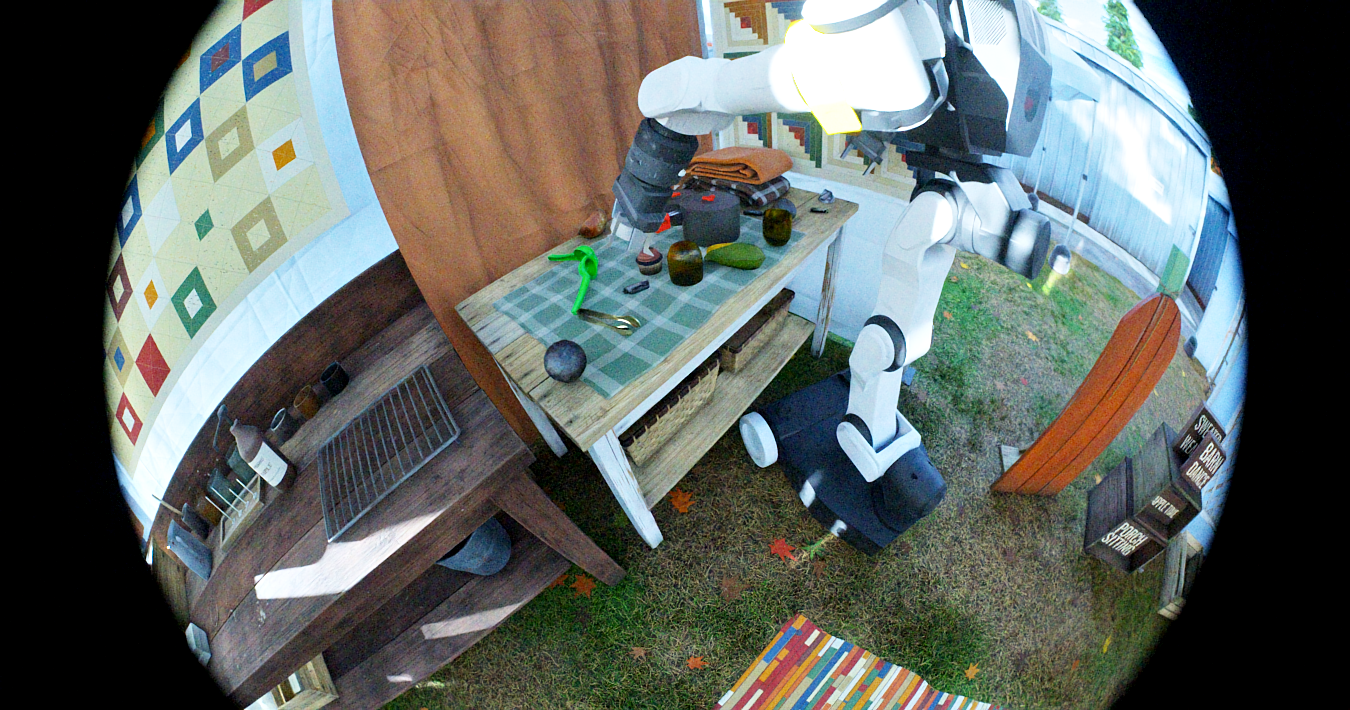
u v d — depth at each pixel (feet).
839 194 4.092
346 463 1.355
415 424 1.553
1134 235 6.710
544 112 2.781
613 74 3.128
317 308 1.792
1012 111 0.829
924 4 0.458
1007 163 12.565
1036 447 2.408
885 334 2.317
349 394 1.783
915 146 2.847
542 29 2.253
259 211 1.182
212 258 0.888
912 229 1.766
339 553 0.954
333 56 1.170
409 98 1.806
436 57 1.791
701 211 2.790
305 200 1.502
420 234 2.504
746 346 4.135
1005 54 0.667
